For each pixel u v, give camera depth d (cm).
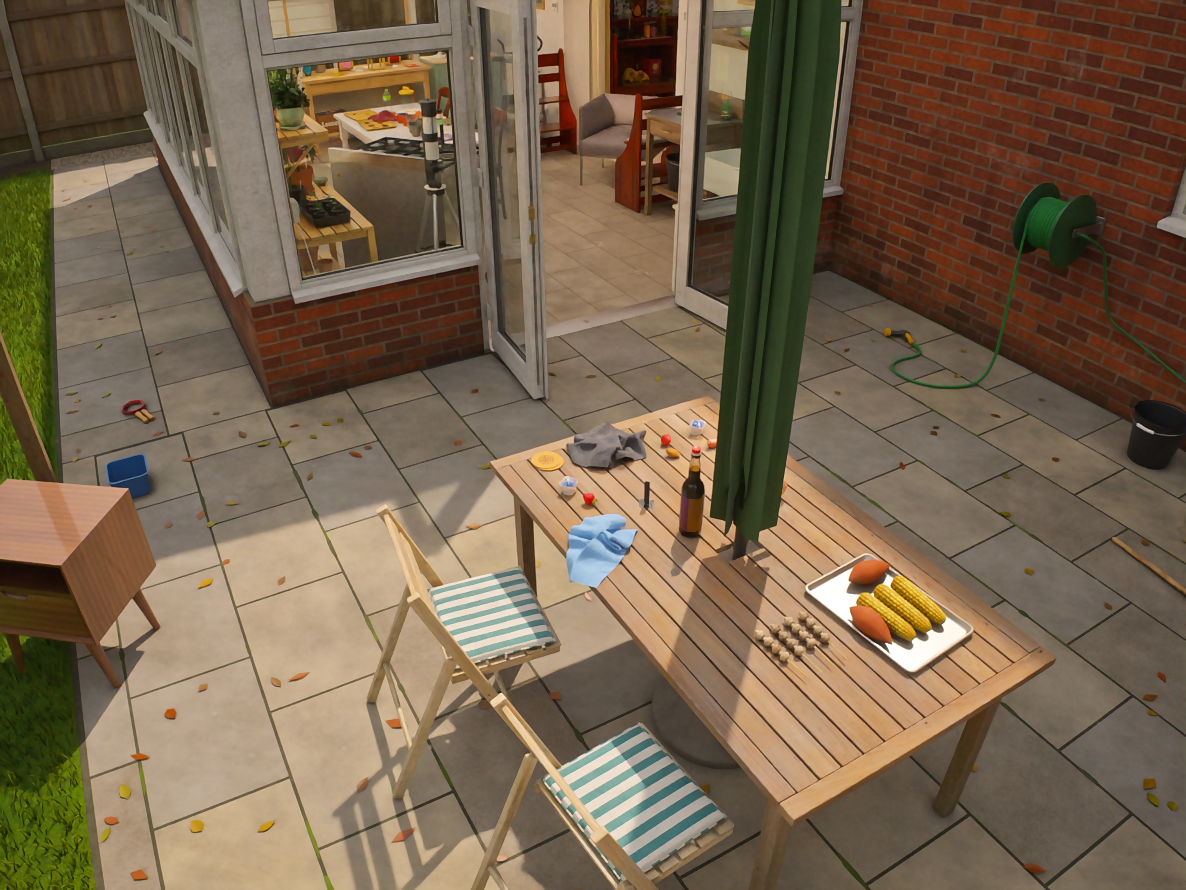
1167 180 398.7
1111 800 259.9
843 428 447.9
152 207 778.8
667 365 506.2
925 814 259.3
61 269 652.4
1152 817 253.6
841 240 612.6
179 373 503.1
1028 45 442.3
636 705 298.1
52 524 280.1
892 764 191.8
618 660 315.7
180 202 727.4
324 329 462.5
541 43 875.6
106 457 428.5
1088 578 348.5
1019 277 492.0
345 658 316.3
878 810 261.2
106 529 285.8
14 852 245.1
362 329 473.7
